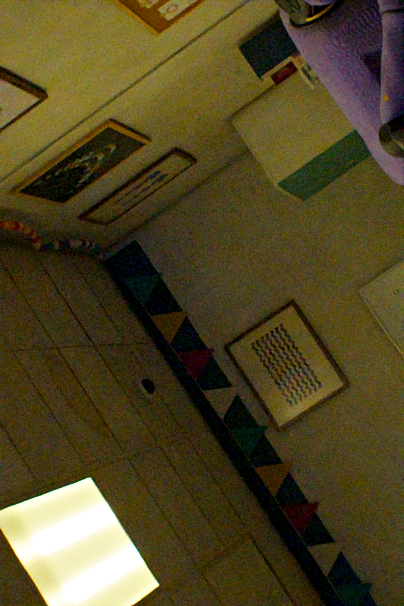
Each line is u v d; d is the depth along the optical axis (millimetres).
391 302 8137
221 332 8354
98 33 5155
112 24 5157
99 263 8434
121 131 6369
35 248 7076
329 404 8218
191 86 6469
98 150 6447
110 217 7750
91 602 5129
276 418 8265
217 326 8359
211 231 8372
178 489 6985
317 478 8228
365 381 8176
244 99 7243
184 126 7023
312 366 8224
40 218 6976
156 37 5573
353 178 8201
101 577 5367
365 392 8175
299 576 8063
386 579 8140
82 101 5742
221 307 8356
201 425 8212
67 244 7410
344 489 8195
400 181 2765
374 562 8156
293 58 6279
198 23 5723
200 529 6898
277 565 7778
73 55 5206
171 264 8421
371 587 8158
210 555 6768
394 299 8133
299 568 8187
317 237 8241
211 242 8372
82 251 8167
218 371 8356
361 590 8142
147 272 8451
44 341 6534
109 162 6738
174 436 7518
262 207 8310
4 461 5207
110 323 7797
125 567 5664
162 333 8397
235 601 6703
